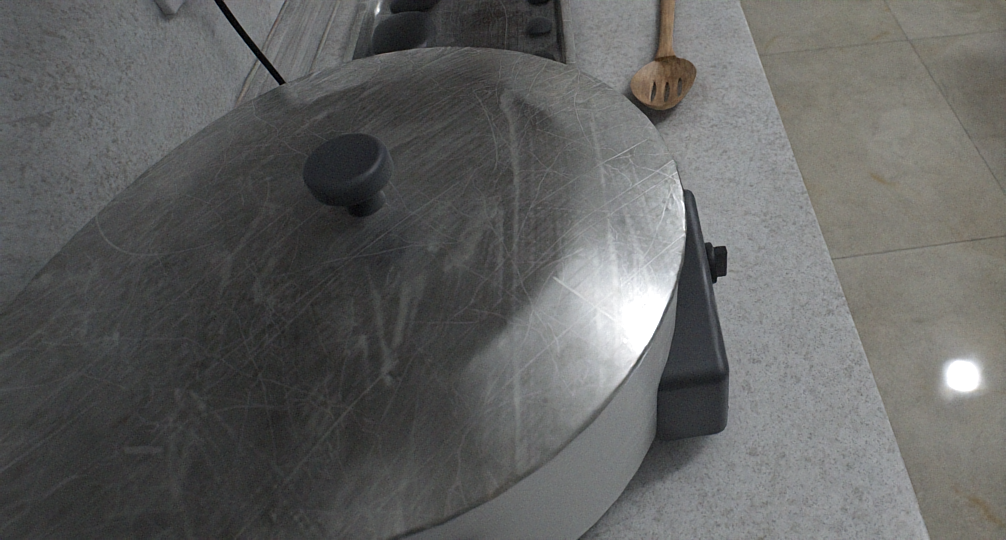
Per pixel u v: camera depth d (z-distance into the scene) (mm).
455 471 276
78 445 283
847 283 1573
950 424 1343
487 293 322
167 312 314
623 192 375
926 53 2184
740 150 663
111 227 362
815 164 1840
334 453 275
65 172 430
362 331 307
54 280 343
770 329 526
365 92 425
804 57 2171
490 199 361
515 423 290
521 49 770
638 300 333
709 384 396
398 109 412
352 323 309
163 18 530
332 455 274
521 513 312
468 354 301
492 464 280
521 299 321
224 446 275
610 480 376
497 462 281
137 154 485
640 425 380
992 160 1850
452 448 281
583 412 297
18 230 403
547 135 398
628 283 338
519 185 369
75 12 454
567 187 370
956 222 1700
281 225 347
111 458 278
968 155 1863
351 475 271
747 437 468
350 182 322
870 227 1688
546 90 434
